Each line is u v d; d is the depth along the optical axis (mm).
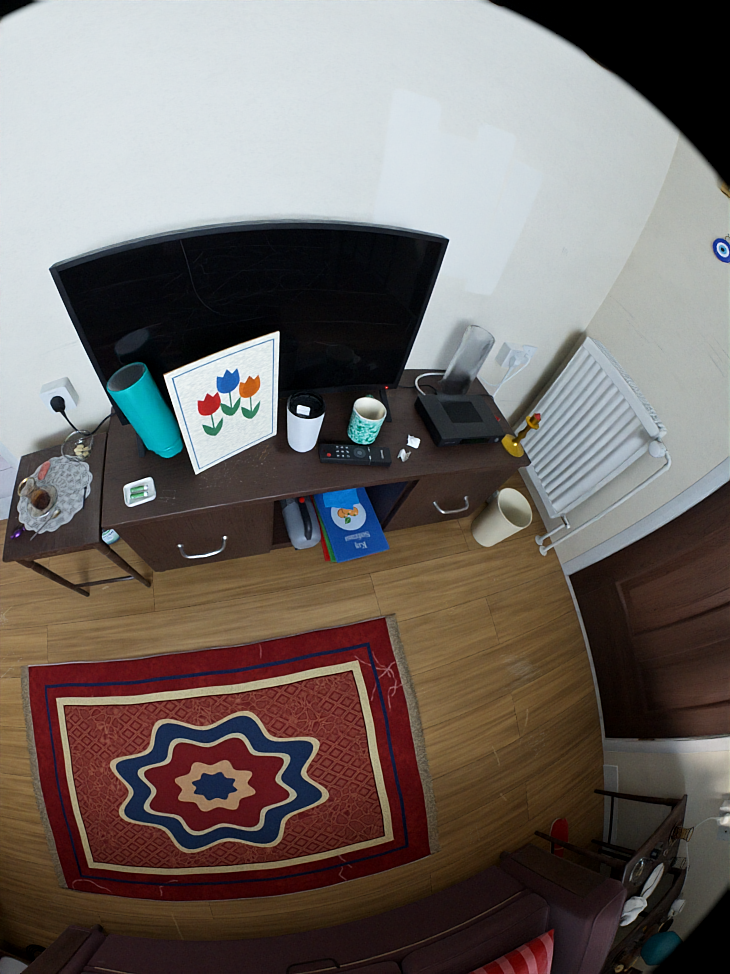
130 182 353
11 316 521
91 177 318
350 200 445
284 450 783
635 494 695
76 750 878
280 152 345
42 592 1104
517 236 467
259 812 816
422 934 431
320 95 229
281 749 900
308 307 561
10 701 933
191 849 758
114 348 562
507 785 792
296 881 708
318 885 698
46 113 161
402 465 767
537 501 1219
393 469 762
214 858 746
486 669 974
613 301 535
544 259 508
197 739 912
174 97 211
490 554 1145
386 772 856
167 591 1109
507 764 826
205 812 815
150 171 343
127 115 224
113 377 578
